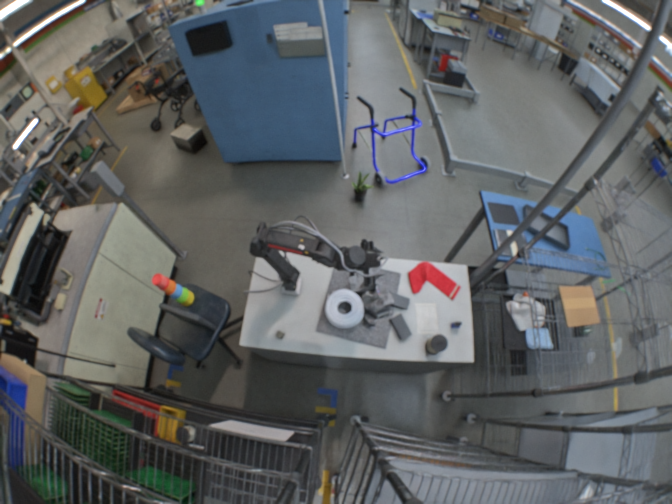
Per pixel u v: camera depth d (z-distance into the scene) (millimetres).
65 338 1066
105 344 1360
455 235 2172
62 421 677
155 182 2725
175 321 1559
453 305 1201
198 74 1600
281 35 1265
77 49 2978
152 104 3634
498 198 1278
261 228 883
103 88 4194
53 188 2753
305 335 1203
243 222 2367
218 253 2266
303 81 1688
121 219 1436
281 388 1821
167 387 1780
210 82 1684
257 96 1833
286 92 1792
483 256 2080
